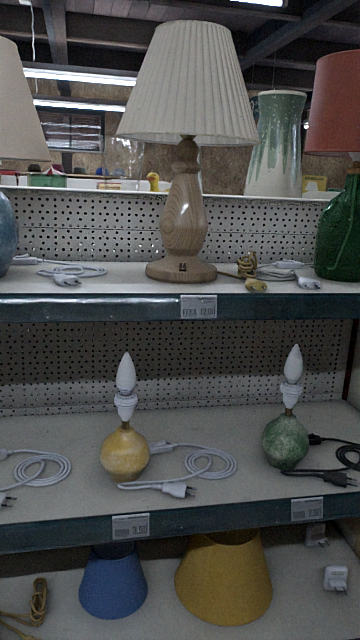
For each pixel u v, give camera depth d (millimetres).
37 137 762
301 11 3275
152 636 976
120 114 6751
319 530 1230
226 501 840
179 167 846
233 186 7345
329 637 993
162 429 1070
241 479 904
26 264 954
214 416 1140
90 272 891
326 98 856
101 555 1120
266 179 1231
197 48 748
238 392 1199
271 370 1201
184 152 843
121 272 931
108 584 1007
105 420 1096
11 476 879
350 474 937
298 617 1036
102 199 1008
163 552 1197
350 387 1252
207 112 743
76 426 1064
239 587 1009
